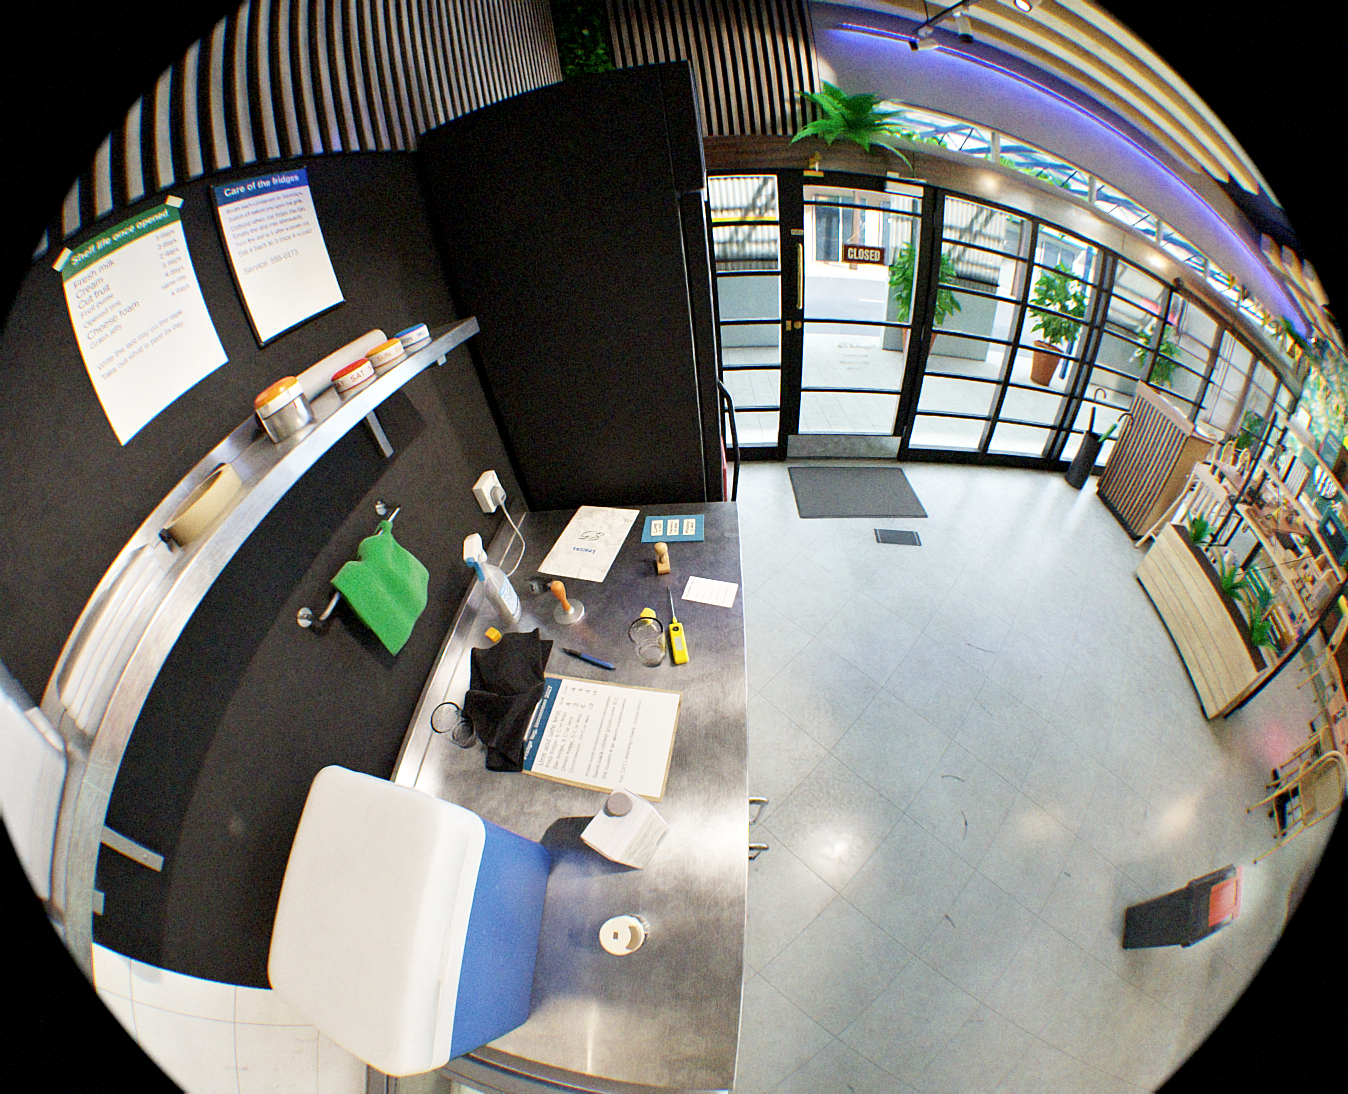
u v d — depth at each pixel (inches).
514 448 46.83
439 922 11.86
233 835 11.73
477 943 13.76
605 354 37.98
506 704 30.65
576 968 18.43
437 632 34.97
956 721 58.27
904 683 65.05
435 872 12.80
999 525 88.00
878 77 37.85
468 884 14.41
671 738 29.41
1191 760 34.70
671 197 26.42
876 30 27.42
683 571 41.04
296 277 15.69
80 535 5.23
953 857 43.62
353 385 16.26
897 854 46.28
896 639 71.33
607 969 18.39
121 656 4.99
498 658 34.27
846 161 54.63
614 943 16.84
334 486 23.03
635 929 17.38
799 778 57.23
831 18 28.02
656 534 44.82
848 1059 26.11
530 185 25.36
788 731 62.81
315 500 21.40
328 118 10.77
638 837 19.03
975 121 38.50
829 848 49.11
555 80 41.20
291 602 19.46
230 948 7.61
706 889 21.78
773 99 47.10
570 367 39.14
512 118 20.18
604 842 18.05
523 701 31.00
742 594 38.20
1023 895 35.66
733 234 152.16
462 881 14.06
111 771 3.25
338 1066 8.36
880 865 45.77
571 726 30.78
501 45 23.52
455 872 13.83
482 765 29.02
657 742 29.26
